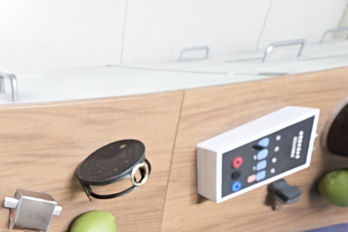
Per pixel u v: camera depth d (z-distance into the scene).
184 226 0.570
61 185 0.464
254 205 0.596
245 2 1.387
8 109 0.399
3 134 0.410
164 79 0.704
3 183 0.436
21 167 0.435
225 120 0.503
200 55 1.418
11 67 1.209
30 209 0.432
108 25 1.256
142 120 0.461
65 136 0.435
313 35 1.543
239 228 0.610
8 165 0.428
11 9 1.142
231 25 1.408
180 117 0.478
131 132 0.463
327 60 0.761
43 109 0.412
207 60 1.096
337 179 0.573
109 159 0.421
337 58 0.775
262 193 0.589
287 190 0.565
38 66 1.236
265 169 0.510
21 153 0.427
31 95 0.563
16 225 0.435
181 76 0.735
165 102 0.460
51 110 0.416
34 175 0.445
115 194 0.404
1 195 0.443
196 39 1.385
